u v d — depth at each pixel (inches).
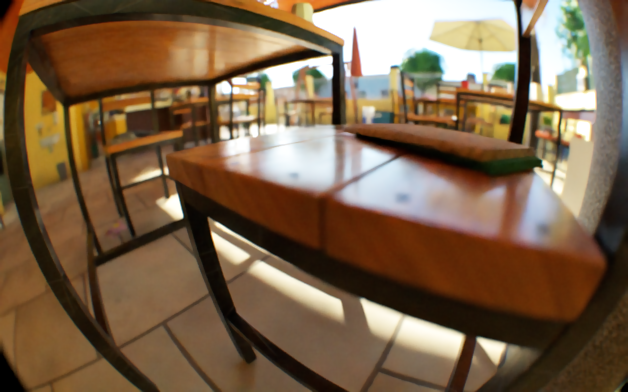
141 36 11.40
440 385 11.49
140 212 43.14
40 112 59.33
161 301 20.04
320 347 16.89
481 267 2.45
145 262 26.41
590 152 15.37
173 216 41.91
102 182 70.79
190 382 11.65
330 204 3.79
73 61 8.64
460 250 2.61
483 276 2.45
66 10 2.80
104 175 83.95
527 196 3.43
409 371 13.54
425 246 2.93
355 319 19.93
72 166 19.57
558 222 2.30
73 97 17.36
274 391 12.42
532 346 2.04
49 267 4.58
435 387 11.44
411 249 3.08
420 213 3.11
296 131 15.63
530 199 3.28
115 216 40.21
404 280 3.30
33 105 51.14
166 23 11.02
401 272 3.29
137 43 12.33
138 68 19.01
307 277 26.39
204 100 83.31
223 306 12.21
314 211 4.07
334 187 4.38
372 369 14.32
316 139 11.11
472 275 2.56
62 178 82.92
